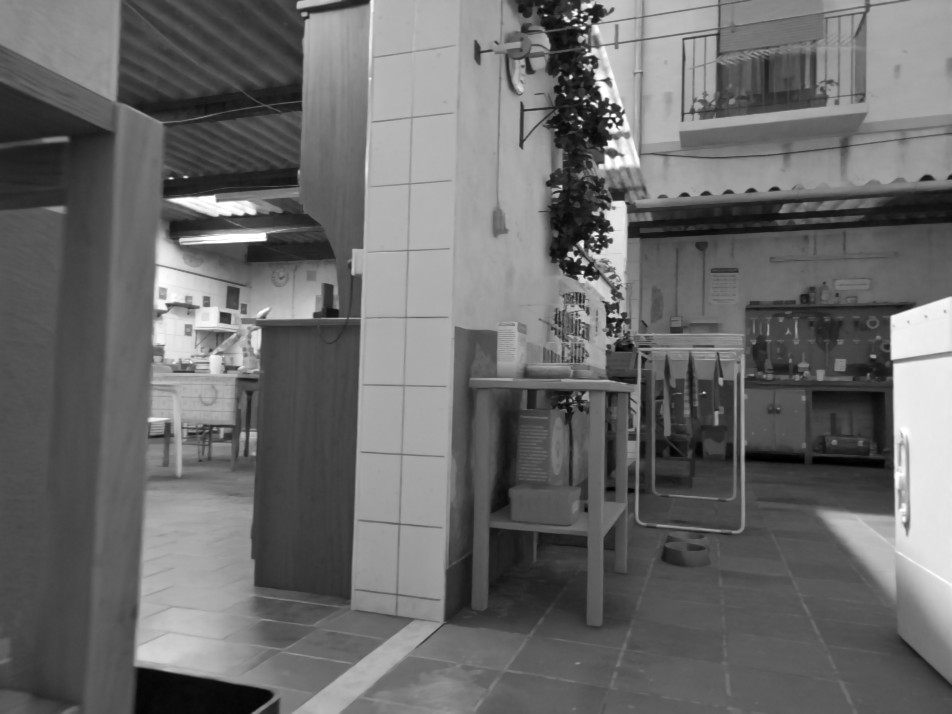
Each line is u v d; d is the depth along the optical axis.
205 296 9.116
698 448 7.906
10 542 0.741
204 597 2.139
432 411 2.000
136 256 0.411
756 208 6.438
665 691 1.541
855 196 5.569
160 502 3.844
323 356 2.241
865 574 2.643
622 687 1.555
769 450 7.102
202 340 8.912
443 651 1.738
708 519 3.719
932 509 1.706
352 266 2.120
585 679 1.591
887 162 7.475
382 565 2.021
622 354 4.739
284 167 6.200
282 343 2.294
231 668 1.609
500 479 2.465
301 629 1.873
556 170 3.036
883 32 7.567
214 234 8.263
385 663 1.654
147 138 0.419
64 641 0.390
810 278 7.643
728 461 7.176
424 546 1.983
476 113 2.189
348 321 2.205
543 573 2.510
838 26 7.713
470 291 2.144
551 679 1.586
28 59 0.351
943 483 1.645
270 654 1.696
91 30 0.834
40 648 0.395
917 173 7.379
